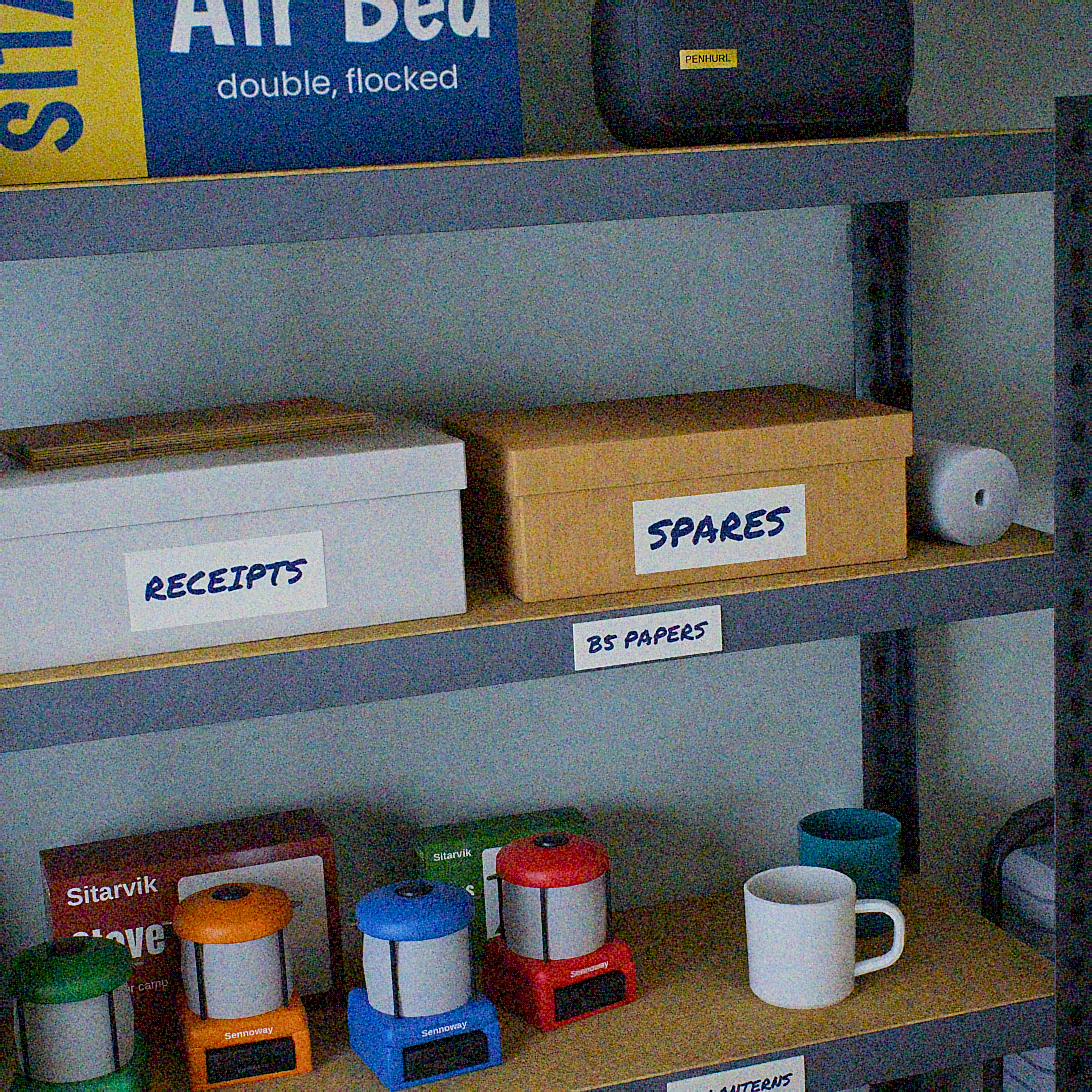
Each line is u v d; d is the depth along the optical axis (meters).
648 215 1.262
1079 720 1.425
